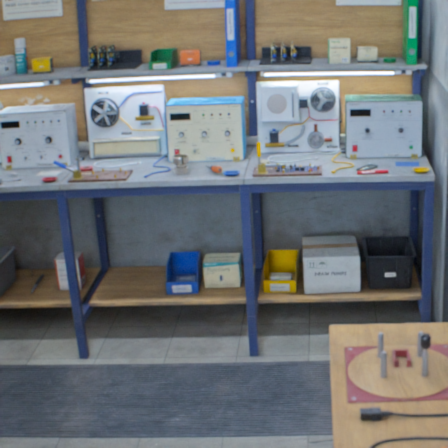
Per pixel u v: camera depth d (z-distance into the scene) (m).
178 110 3.668
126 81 3.890
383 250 4.216
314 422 3.358
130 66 3.724
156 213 4.184
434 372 2.009
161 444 3.185
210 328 4.110
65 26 3.756
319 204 4.243
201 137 3.726
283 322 4.186
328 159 3.803
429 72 4.001
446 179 3.539
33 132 3.638
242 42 3.873
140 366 3.737
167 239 4.243
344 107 4.039
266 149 3.901
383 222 4.309
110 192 3.499
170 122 3.686
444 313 3.701
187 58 3.711
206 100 3.742
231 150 3.757
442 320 3.715
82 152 3.939
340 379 2.008
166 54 3.786
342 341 2.187
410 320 4.229
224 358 3.834
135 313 4.247
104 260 4.210
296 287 4.013
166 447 3.168
